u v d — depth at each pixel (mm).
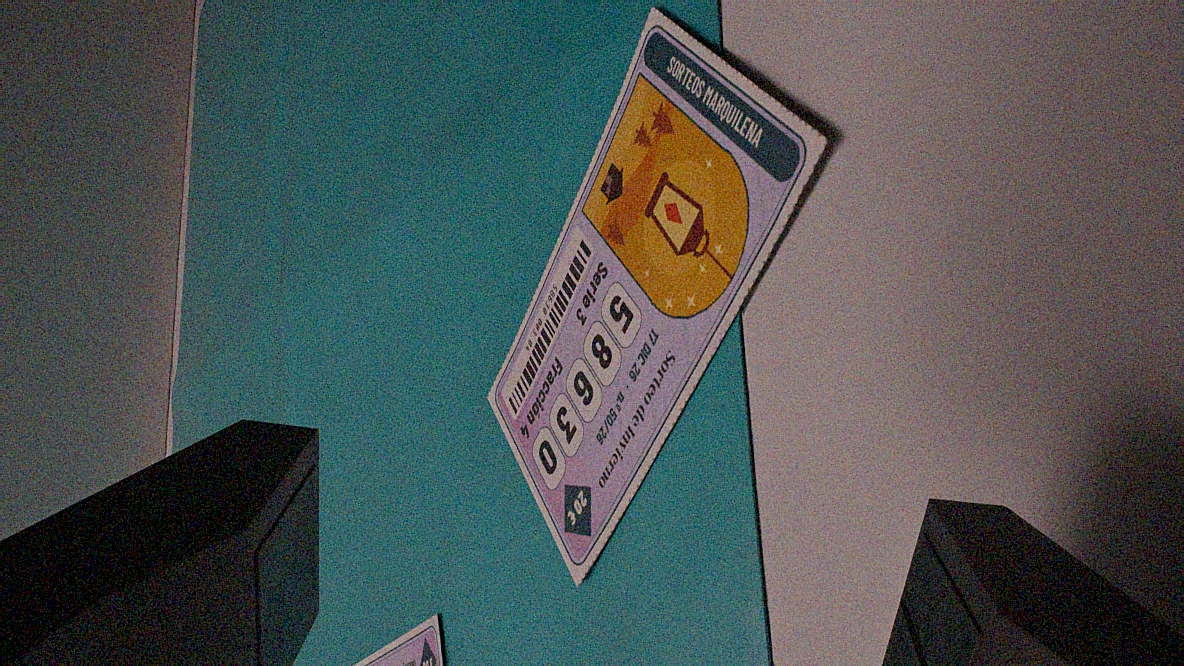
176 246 805
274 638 90
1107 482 104
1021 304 115
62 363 738
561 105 217
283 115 485
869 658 130
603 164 201
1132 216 104
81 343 748
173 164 817
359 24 377
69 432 731
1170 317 99
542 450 212
